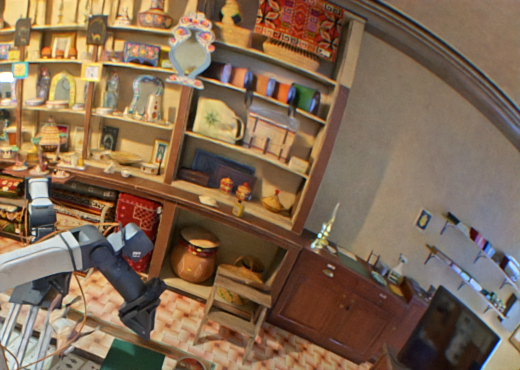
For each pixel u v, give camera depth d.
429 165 1.348
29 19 1.659
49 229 0.881
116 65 2.034
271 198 2.193
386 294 1.911
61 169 2.324
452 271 1.703
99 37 1.666
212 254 2.592
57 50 1.875
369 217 1.963
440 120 1.039
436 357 0.900
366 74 1.207
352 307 2.167
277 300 2.477
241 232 2.650
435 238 1.668
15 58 2.077
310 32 1.065
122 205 2.410
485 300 1.443
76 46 1.993
